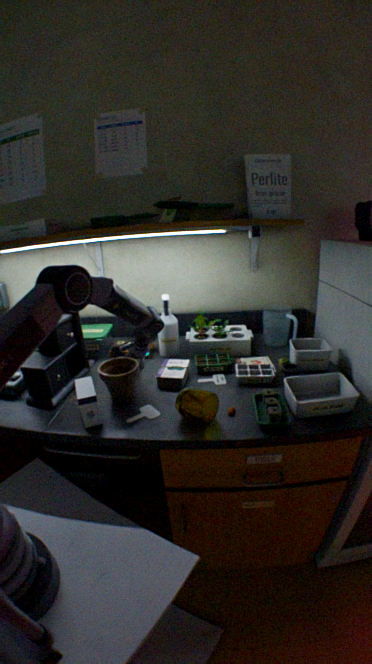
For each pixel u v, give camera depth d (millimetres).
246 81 896
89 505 565
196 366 876
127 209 1084
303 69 857
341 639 568
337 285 896
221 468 669
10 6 779
